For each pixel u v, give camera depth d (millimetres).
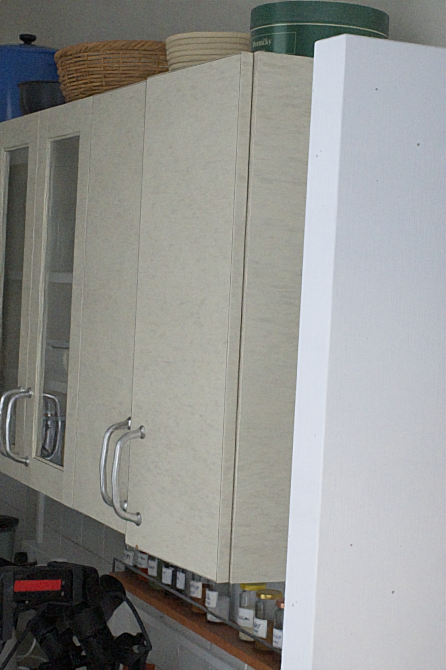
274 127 1890
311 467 948
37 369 2650
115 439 2256
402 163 952
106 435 2180
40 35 3857
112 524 2255
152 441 2078
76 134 2493
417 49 953
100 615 2492
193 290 1977
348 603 952
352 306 941
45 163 2638
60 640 2672
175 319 2024
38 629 2711
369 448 953
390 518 963
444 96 964
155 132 2101
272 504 1918
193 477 1960
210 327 1929
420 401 969
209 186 1945
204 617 2627
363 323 945
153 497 2070
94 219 2381
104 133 2350
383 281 951
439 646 987
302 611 952
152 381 2084
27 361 2702
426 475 974
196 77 1989
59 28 3707
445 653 989
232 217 1884
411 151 955
